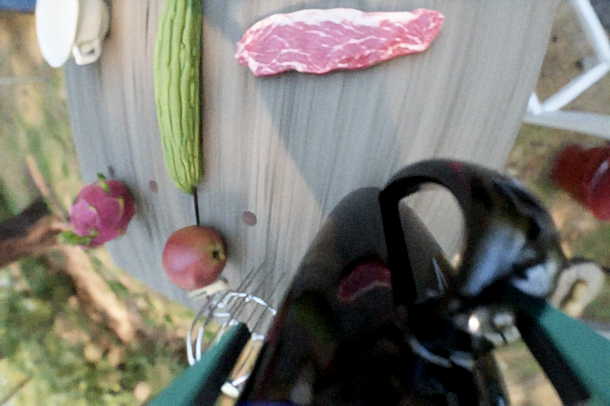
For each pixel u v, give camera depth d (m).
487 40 0.103
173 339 2.506
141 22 0.161
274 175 0.185
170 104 0.145
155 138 0.209
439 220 0.158
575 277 0.482
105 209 0.198
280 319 0.063
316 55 0.128
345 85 0.141
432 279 0.059
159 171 0.226
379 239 0.078
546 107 0.515
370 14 0.110
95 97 0.215
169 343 2.622
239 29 0.144
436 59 0.118
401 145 0.146
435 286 0.056
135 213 0.274
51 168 1.913
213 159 0.197
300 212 0.192
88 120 0.235
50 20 0.147
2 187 3.597
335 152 0.162
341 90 0.143
